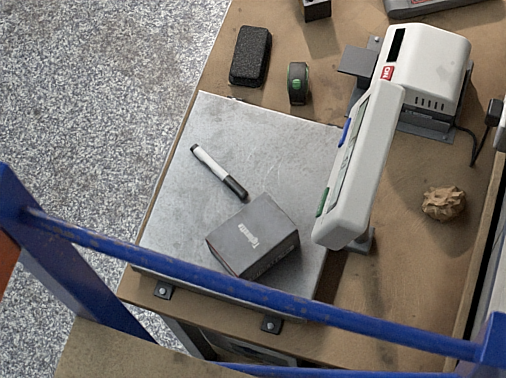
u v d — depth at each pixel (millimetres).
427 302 1550
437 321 1531
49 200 2541
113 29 2861
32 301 2373
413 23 1704
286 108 1744
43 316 2352
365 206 1226
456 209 1613
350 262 1585
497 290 1224
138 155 2634
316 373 902
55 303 2375
